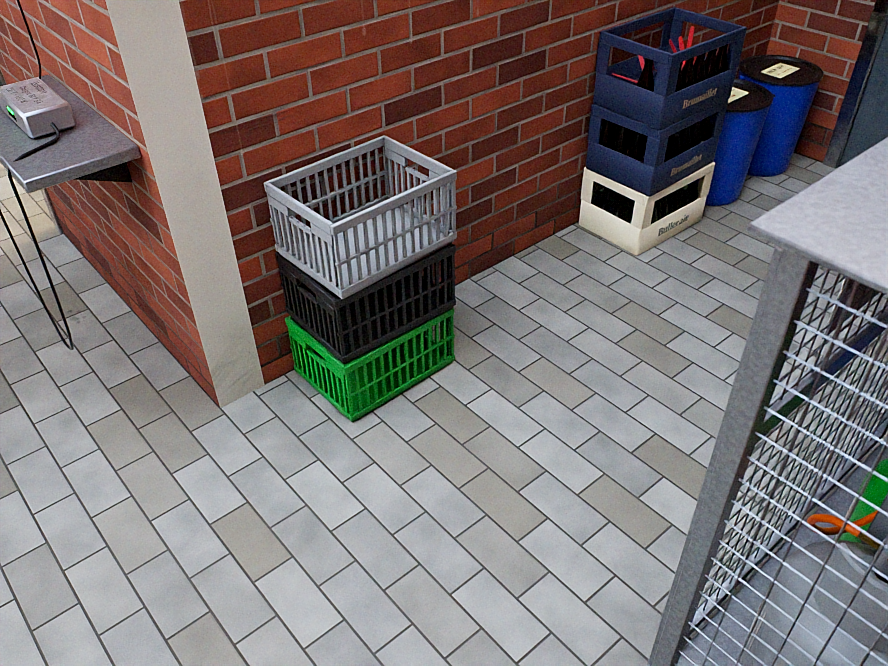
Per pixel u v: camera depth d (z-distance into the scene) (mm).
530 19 2347
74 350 2485
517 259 2857
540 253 2886
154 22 1625
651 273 2777
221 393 2249
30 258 2902
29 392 2336
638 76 2760
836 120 3289
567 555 1869
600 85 2655
